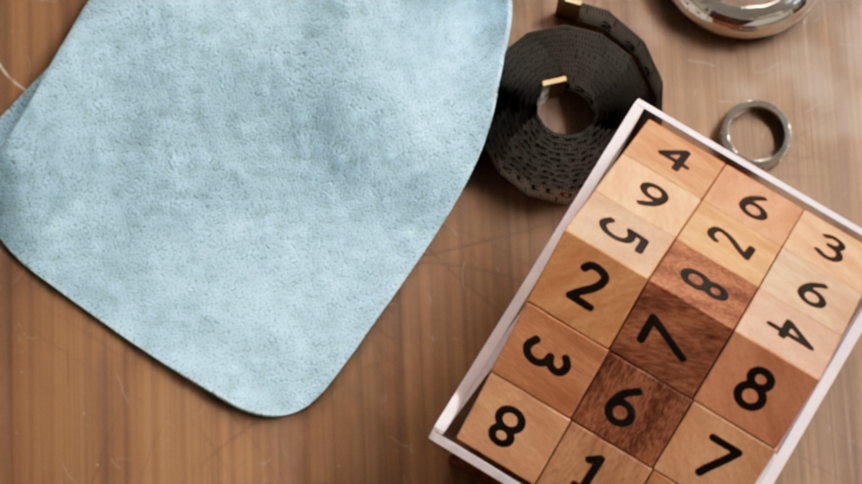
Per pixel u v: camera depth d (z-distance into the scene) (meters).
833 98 0.776
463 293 0.760
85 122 0.756
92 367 0.753
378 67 0.747
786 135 0.766
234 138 0.756
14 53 0.777
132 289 0.757
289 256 0.759
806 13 0.782
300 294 0.757
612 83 0.762
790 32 0.781
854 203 0.767
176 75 0.755
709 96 0.775
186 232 0.761
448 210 0.757
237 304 0.755
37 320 0.757
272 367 0.750
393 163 0.755
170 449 0.747
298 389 0.749
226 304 0.755
